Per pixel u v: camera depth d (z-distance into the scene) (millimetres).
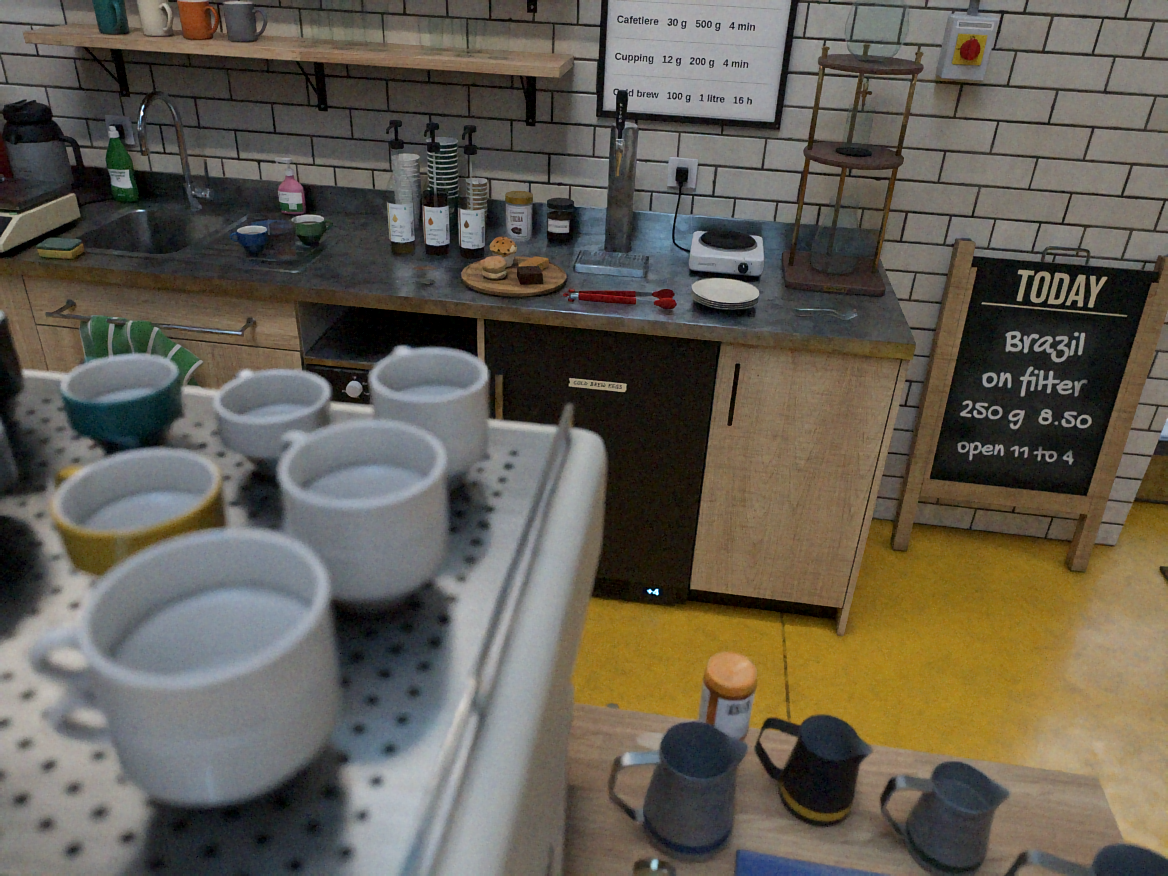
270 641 456
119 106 2814
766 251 2689
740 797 1013
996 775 1053
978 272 2619
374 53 2408
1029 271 2598
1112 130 2438
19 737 463
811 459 2346
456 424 623
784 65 2462
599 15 2486
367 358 2413
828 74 2474
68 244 2404
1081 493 2820
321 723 419
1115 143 2452
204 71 2722
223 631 456
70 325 2482
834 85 2485
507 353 2326
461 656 525
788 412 2290
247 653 458
